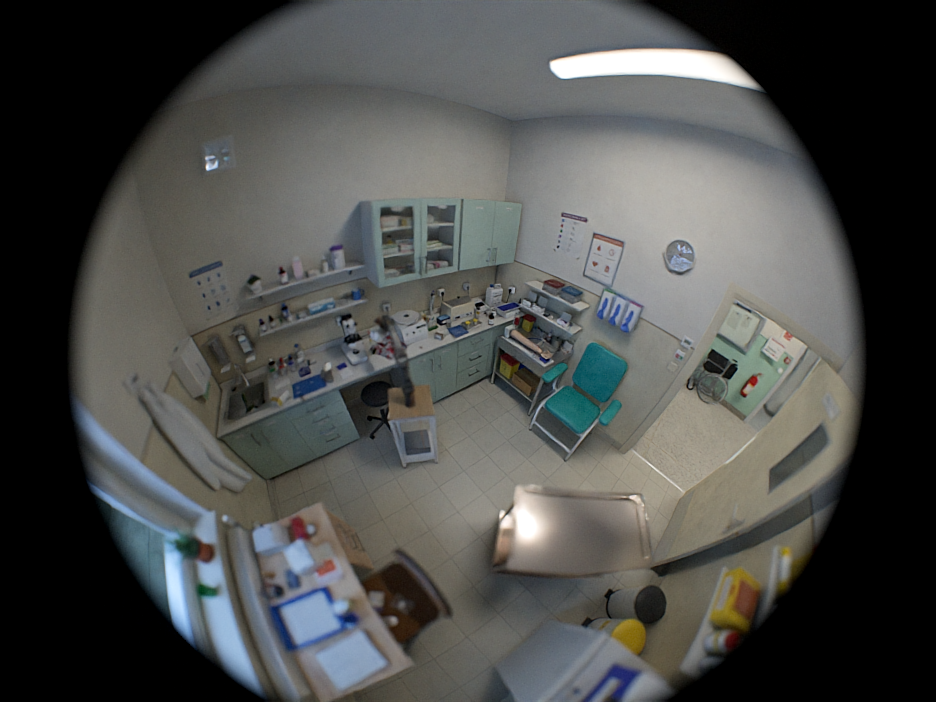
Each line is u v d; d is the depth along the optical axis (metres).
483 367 3.001
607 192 1.584
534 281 2.574
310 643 0.487
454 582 1.366
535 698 0.367
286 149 1.029
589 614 1.088
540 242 2.364
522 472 2.199
